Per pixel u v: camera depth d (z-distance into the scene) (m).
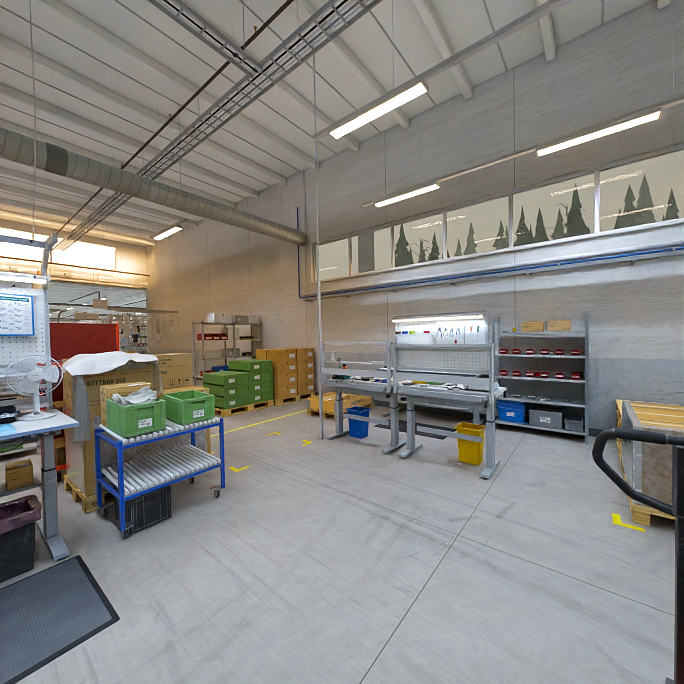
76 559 2.185
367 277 6.942
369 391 4.281
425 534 2.403
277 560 2.152
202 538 2.404
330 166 7.499
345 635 1.602
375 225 6.779
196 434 3.563
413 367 3.754
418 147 6.117
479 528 2.465
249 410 6.558
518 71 5.035
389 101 3.292
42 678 1.424
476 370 3.308
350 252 7.326
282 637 1.598
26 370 2.322
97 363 2.811
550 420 4.587
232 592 1.887
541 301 4.935
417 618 1.691
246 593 1.878
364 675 1.412
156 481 2.535
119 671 1.448
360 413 4.646
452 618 1.687
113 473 2.662
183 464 2.856
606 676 1.389
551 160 4.800
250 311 9.628
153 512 2.583
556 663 1.448
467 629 1.623
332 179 7.473
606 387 4.479
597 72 4.437
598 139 4.452
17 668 1.461
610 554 2.150
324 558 2.163
